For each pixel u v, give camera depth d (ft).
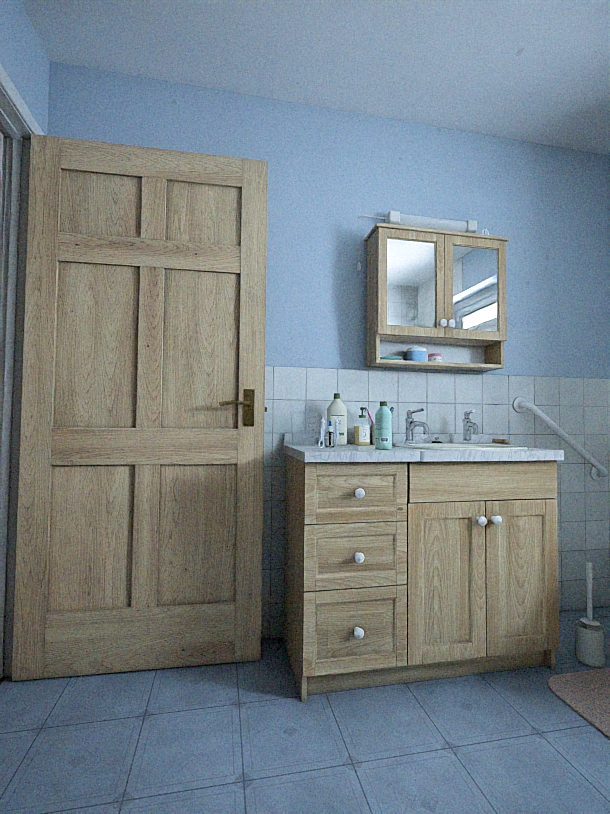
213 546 5.248
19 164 5.079
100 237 5.110
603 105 6.200
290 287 6.089
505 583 5.003
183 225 5.326
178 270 5.296
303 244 6.151
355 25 4.995
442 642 4.821
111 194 5.192
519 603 5.017
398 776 3.570
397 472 4.754
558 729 4.143
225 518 5.285
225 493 5.296
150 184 5.233
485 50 5.311
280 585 5.889
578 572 6.890
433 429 6.450
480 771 3.630
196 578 5.200
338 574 4.594
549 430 6.872
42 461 4.912
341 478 4.643
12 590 4.940
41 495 4.897
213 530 5.255
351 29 5.046
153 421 5.138
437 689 4.749
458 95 6.040
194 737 3.988
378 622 4.651
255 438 5.338
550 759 3.769
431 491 4.831
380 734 4.051
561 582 6.818
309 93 6.032
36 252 4.981
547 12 4.814
